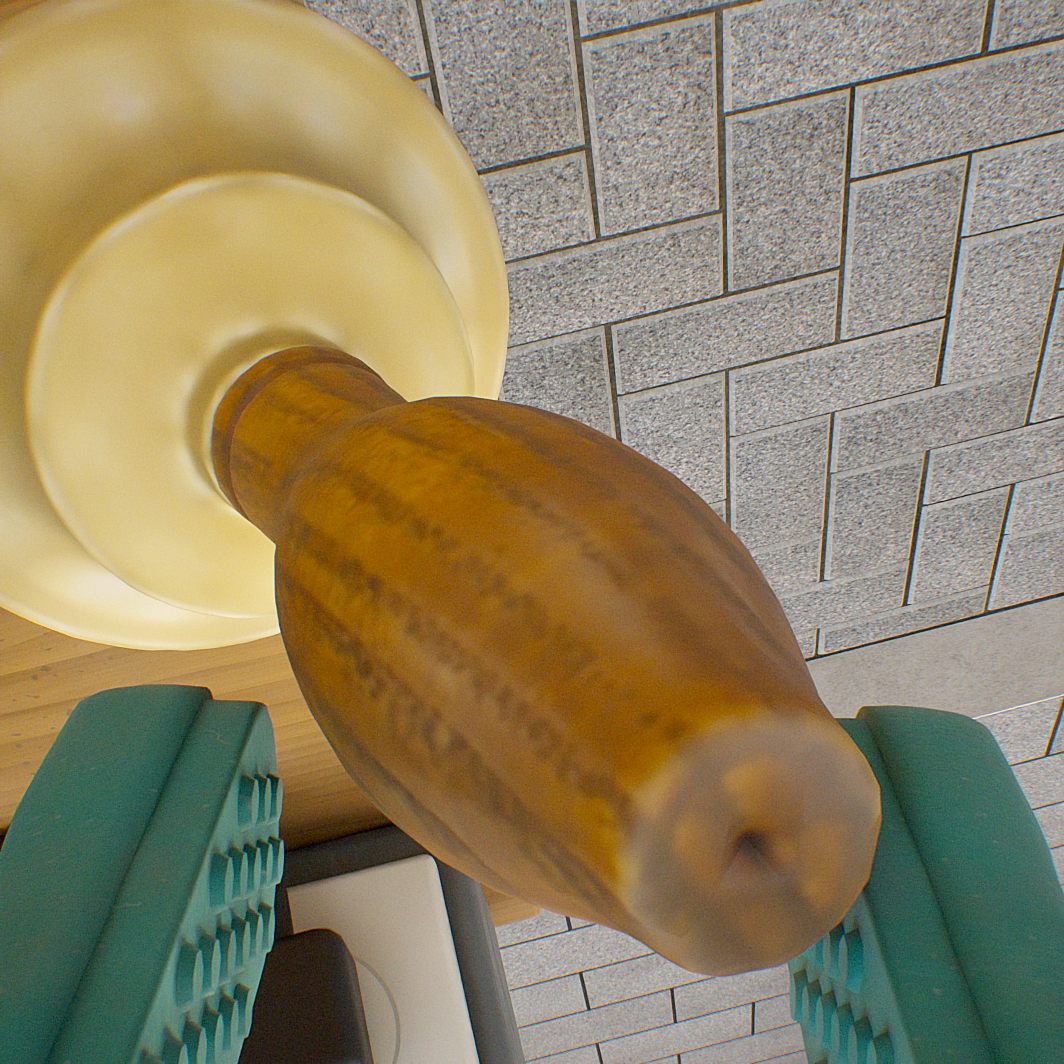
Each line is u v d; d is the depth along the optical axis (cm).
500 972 50.3
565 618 8.4
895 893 8.4
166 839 8.7
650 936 7.8
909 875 8.6
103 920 7.9
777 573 203.1
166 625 22.1
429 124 21.8
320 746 44.0
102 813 8.8
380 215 17.4
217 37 20.4
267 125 19.2
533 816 8.2
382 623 9.2
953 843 8.8
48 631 37.3
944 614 220.8
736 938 7.8
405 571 9.3
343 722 9.7
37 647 37.7
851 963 8.4
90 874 8.3
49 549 20.3
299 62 20.8
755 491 188.2
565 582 8.6
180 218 16.6
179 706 10.0
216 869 8.8
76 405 16.6
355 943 45.3
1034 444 193.3
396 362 17.2
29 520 19.8
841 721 10.2
